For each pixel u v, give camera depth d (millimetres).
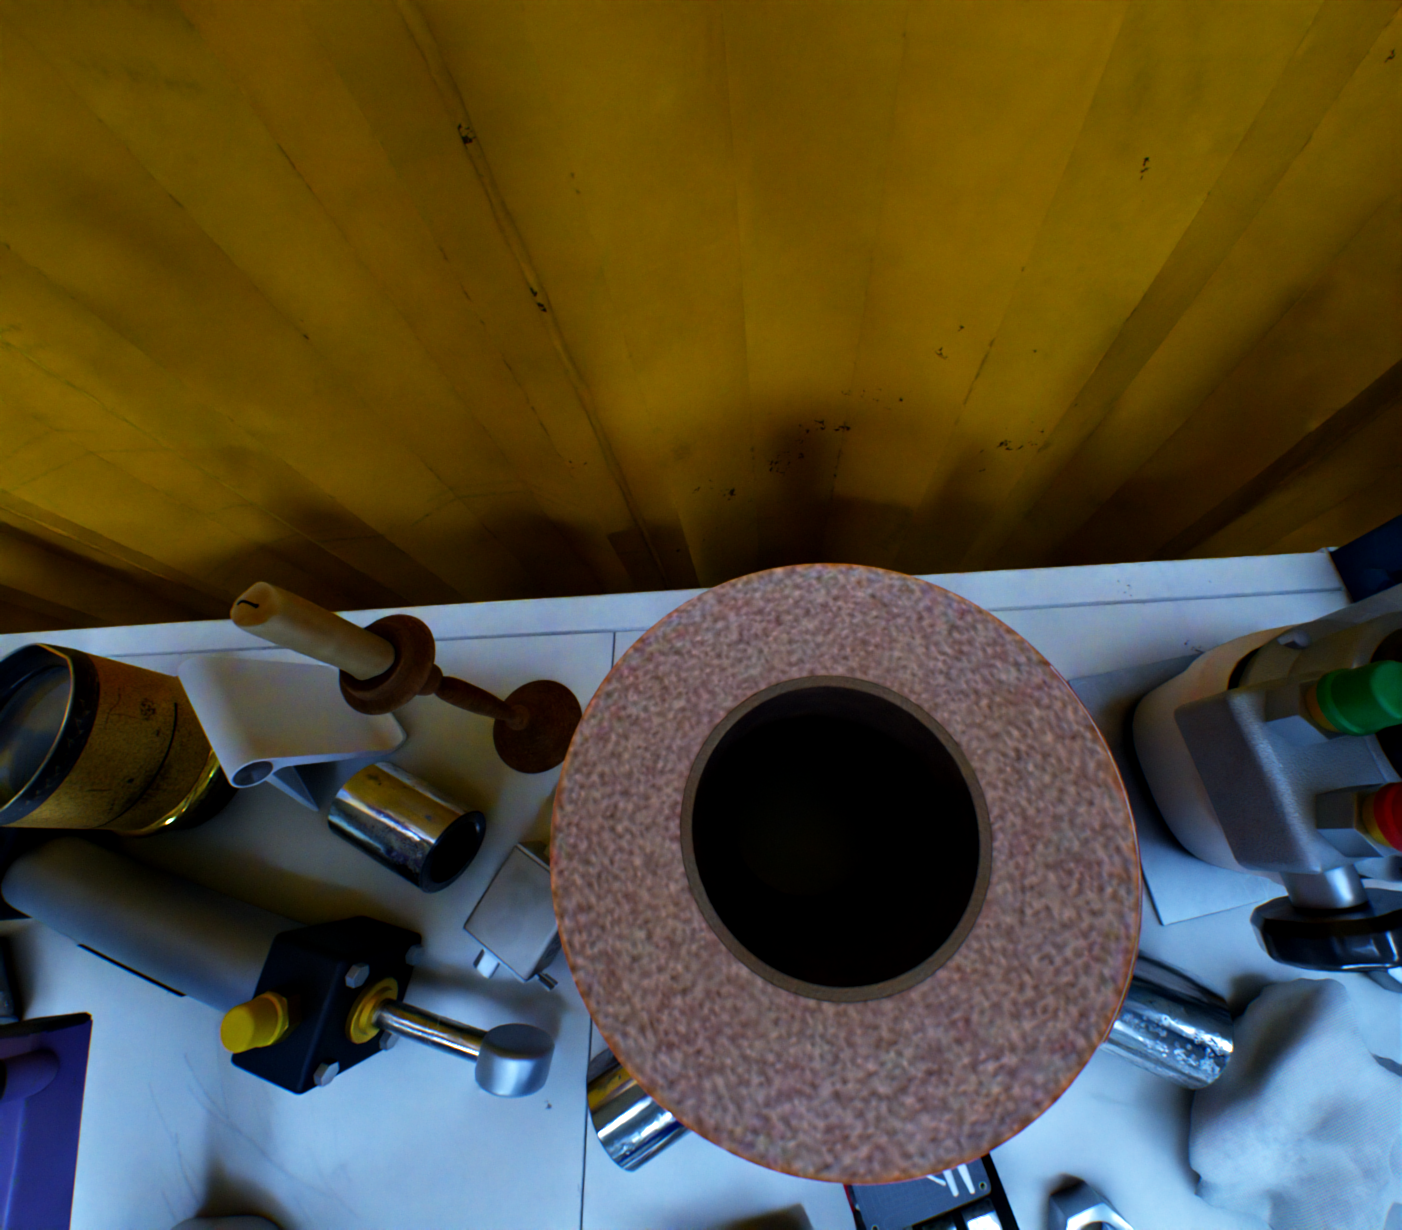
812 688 145
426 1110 237
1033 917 115
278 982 215
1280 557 287
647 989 120
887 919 159
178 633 376
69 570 544
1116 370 291
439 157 181
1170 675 268
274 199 219
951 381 291
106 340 245
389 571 500
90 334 241
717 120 196
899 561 489
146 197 209
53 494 379
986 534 454
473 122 171
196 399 286
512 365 274
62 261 210
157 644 375
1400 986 189
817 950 148
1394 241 213
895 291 261
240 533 493
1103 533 485
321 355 302
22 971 288
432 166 184
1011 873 119
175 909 246
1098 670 278
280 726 263
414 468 400
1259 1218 176
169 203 215
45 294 218
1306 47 140
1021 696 135
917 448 350
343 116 171
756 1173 212
